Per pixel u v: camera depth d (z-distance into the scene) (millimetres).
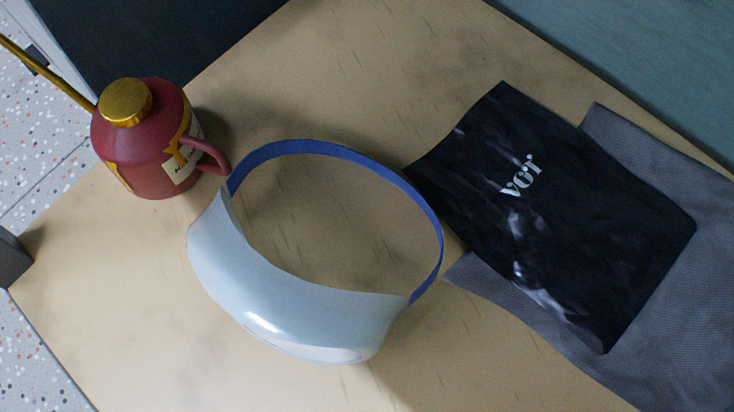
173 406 427
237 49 558
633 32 493
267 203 491
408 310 449
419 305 450
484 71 533
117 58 526
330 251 471
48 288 470
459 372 428
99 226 491
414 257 466
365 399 424
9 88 837
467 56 540
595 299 434
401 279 459
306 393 428
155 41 549
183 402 428
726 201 468
